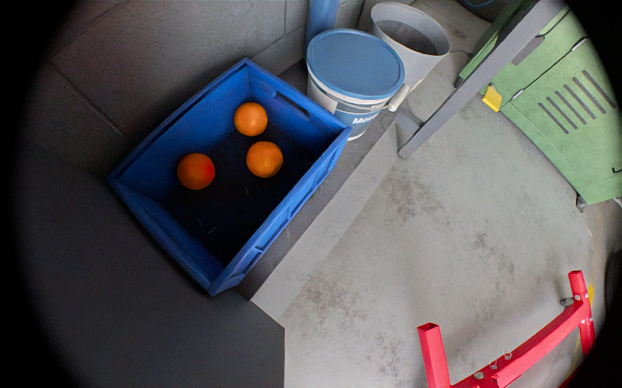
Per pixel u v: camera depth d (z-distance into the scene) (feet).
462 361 1.941
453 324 2.059
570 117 2.313
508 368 1.568
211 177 1.450
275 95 1.480
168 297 0.681
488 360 1.968
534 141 2.985
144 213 0.997
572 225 2.765
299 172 1.699
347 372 1.803
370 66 1.379
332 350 1.854
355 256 2.156
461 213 2.479
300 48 2.208
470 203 2.543
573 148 2.539
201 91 1.215
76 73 0.731
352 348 1.880
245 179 1.623
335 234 2.197
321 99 1.465
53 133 0.781
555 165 2.950
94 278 0.439
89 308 0.354
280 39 1.848
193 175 1.339
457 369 1.909
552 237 2.613
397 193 2.432
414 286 2.138
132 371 0.319
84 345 0.277
